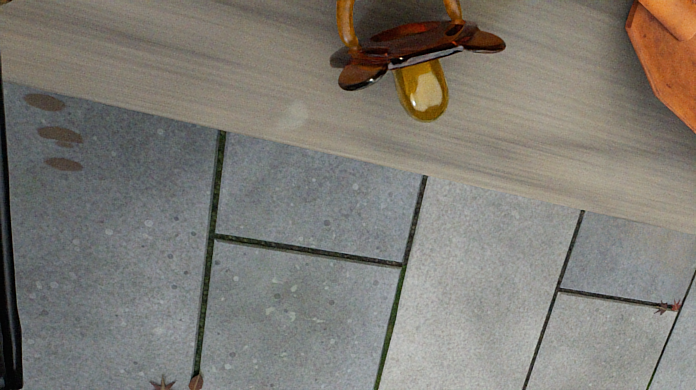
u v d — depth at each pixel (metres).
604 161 0.335
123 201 1.021
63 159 0.966
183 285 1.110
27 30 0.232
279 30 0.259
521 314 1.378
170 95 0.256
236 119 0.268
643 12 0.300
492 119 0.305
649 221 0.362
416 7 0.272
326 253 1.177
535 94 0.307
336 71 0.273
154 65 0.250
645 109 0.330
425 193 1.187
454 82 0.291
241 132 0.271
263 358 1.220
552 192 0.333
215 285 1.128
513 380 1.451
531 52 0.297
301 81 0.270
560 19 0.295
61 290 1.048
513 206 1.258
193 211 1.063
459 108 0.297
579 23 0.299
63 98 0.935
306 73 0.269
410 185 1.169
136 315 1.106
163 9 0.243
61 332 1.077
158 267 1.083
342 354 1.274
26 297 1.035
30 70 0.237
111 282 1.069
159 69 0.251
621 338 1.504
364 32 0.270
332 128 0.282
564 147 0.324
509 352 1.412
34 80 0.239
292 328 1.213
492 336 1.378
